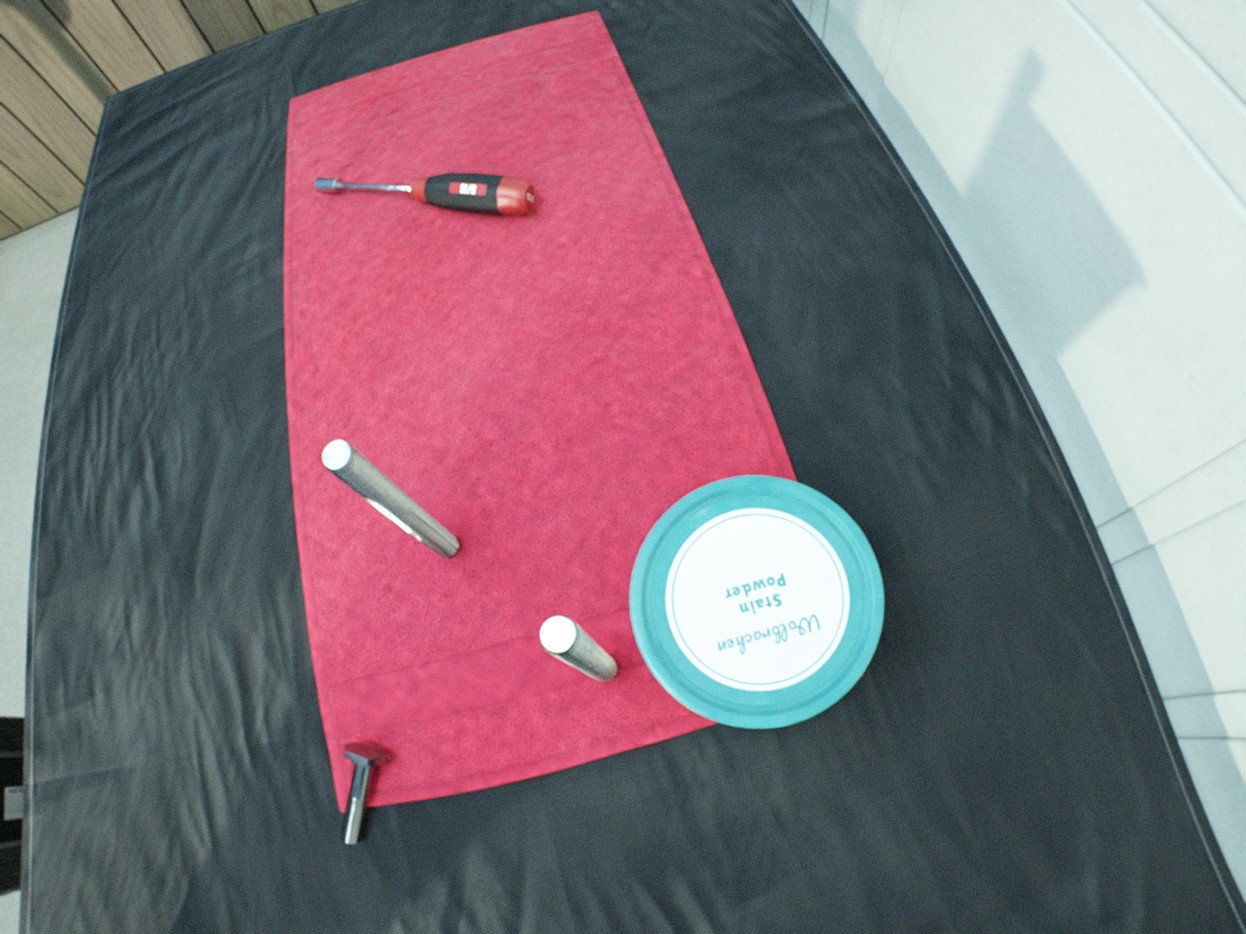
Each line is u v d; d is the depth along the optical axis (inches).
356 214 22.20
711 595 11.59
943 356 18.57
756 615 11.41
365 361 19.92
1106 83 13.20
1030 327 19.44
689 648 11.30
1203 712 15.00
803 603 11.42
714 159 21.89
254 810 15.53
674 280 20.00
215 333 21.16
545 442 18.44
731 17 24.81
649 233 20.72
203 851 15.17
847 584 11.48
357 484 12.36
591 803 15.16
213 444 19.58
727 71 23.54
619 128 22.56
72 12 49.77
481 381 19.30
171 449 19.68
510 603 16.92
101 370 21.19
